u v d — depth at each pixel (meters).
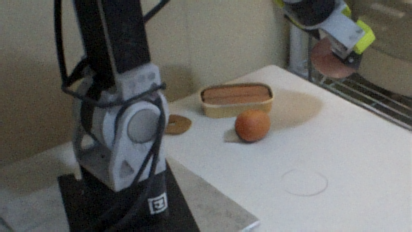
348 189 0.856
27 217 0.758
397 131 0.978
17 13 0.877
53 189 0.802
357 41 0.814
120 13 0.616
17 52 0.900
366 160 0.912
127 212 0.726
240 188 0.843
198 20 1.098
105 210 0.711
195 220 0.773
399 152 0.933
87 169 0.723
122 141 0.672
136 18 0.630
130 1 0.618
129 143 0.680
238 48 1.191
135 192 0.714
